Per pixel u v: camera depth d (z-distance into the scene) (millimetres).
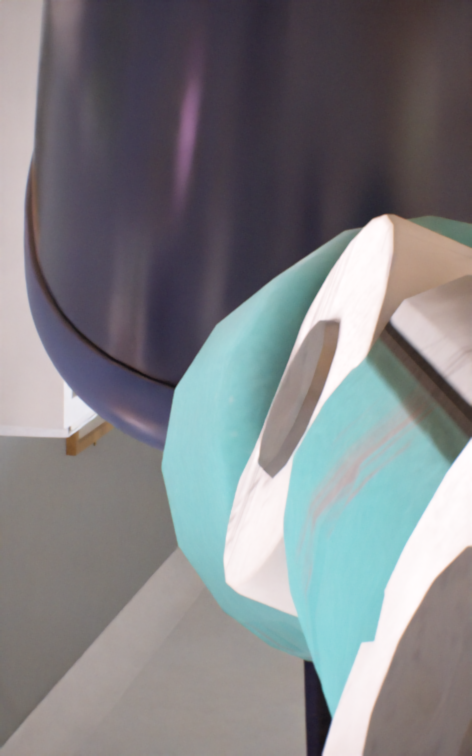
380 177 176
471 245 82
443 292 64
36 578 3756
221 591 91
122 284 186
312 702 169
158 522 4758
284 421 73
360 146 176
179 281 182
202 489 85
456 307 61
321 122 176
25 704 3733
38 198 207
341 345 70
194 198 181
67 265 195
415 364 59
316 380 70
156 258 184
